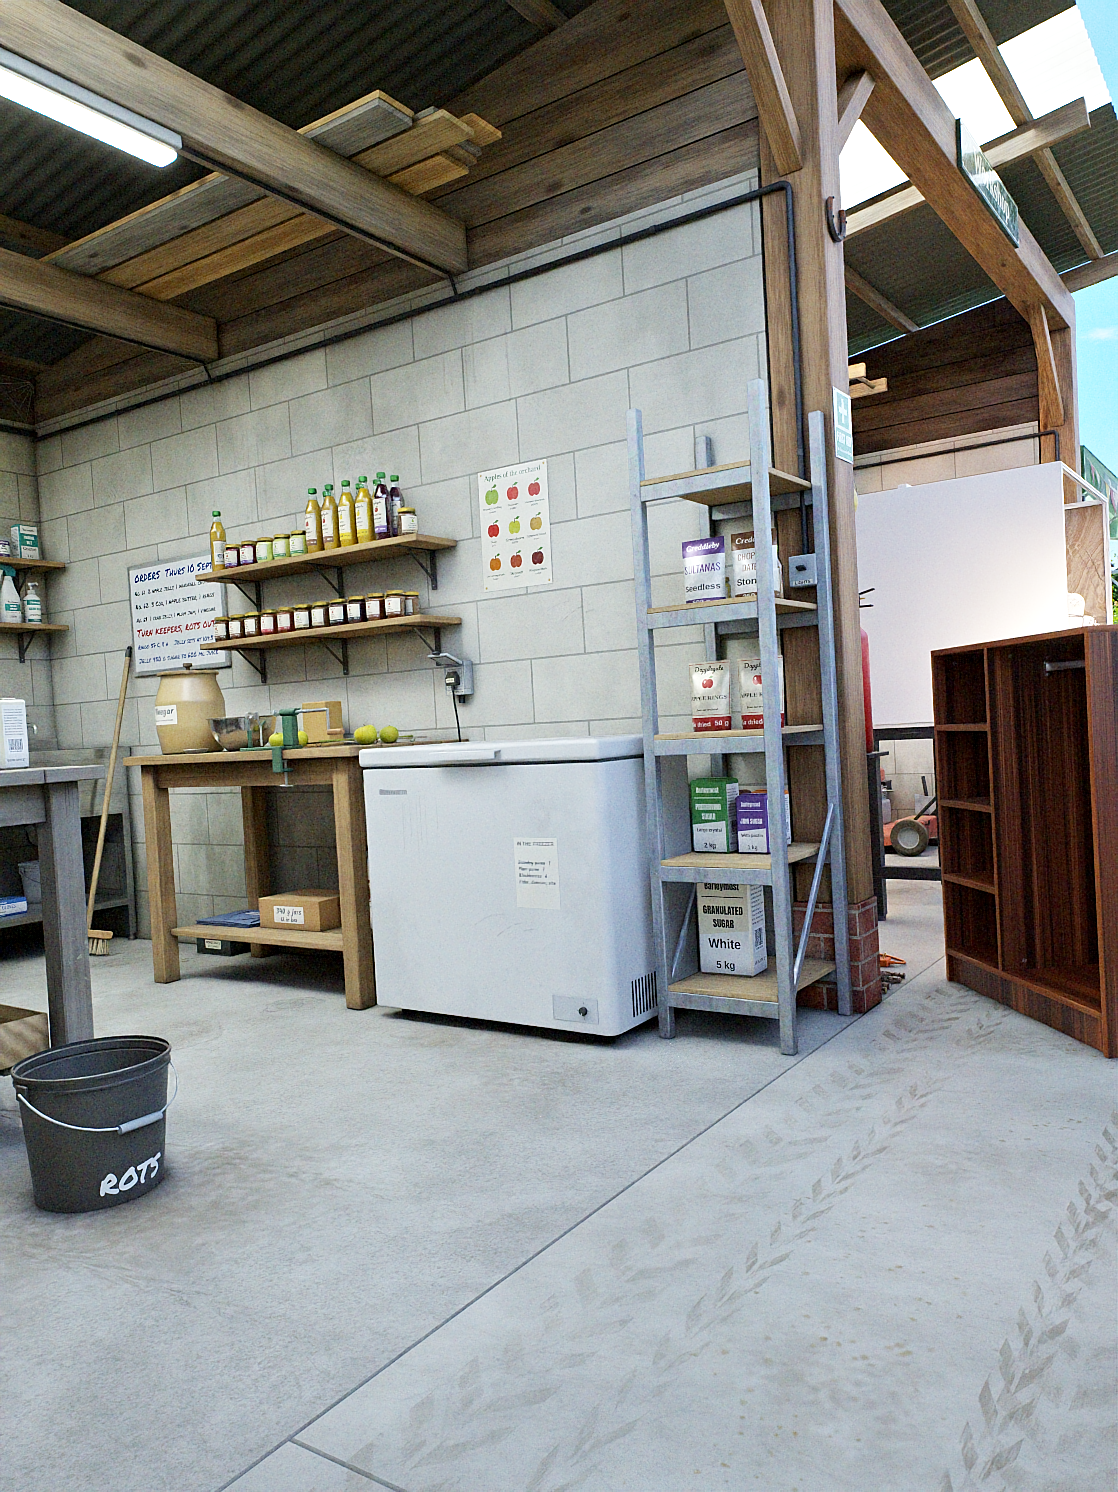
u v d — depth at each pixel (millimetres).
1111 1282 1702
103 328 4258
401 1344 1635
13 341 5345
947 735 3538
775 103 3097
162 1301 1804
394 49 3827
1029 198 5680
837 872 3217
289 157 3237
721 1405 1450
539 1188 2148
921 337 6874
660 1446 1377
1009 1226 1895
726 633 3394
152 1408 1518
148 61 2856
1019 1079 2615
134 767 5155
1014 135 4829
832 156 3249
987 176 4752
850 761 3226
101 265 4102
